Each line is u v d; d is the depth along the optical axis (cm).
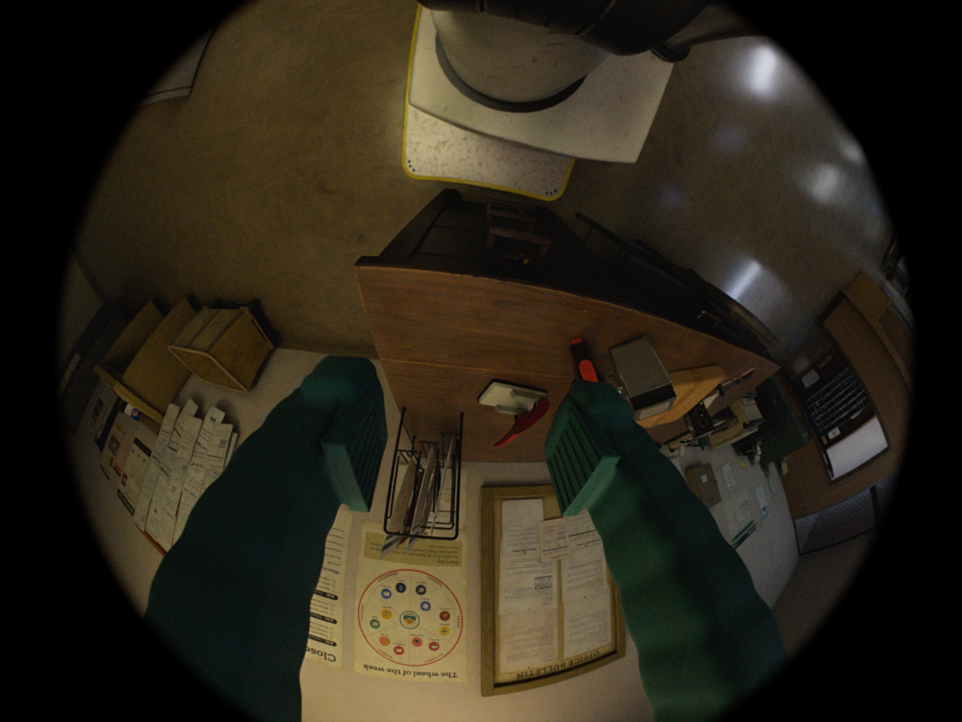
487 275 27.8
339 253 93.6
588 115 17.8
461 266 28.0
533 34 6.1
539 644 54.7
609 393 8.1
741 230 66.8
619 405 7.6
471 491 107.3
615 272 58.5
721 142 37.7
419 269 26.5
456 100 17.3
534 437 80.1
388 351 39.3
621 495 5.5
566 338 36.7
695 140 42.7
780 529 78.5
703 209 66.3
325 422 5.6
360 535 80.7
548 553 88.2
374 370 7.9
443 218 45.0
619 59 9.9
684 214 71.5
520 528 96.0
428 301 30.5
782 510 93.6
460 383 48.2
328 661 30.8
